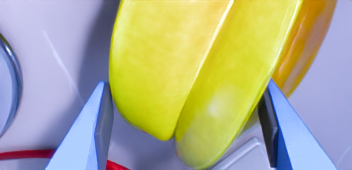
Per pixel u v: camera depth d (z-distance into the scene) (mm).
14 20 229
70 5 230
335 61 281
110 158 286
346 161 330
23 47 237
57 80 251
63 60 245
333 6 215
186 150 199
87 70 251
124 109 205
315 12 204
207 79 193
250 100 176
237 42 183
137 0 184
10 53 230
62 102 259
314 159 161
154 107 202
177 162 299
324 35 220
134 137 281
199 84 197
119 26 188
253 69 176
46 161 278
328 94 294
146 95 199
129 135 280
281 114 182
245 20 183
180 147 204
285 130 174
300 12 201
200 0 185
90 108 190
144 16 186
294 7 172
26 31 233
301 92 288
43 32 235
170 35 188
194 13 187
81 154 167
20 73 237
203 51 197
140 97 200
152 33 188
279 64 206
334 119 306
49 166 163
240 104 178
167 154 294
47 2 227
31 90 251
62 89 254
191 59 195
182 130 203
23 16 228
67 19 234
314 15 205
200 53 196
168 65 193
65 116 264
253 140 298
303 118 300
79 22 236
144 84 197
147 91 198
